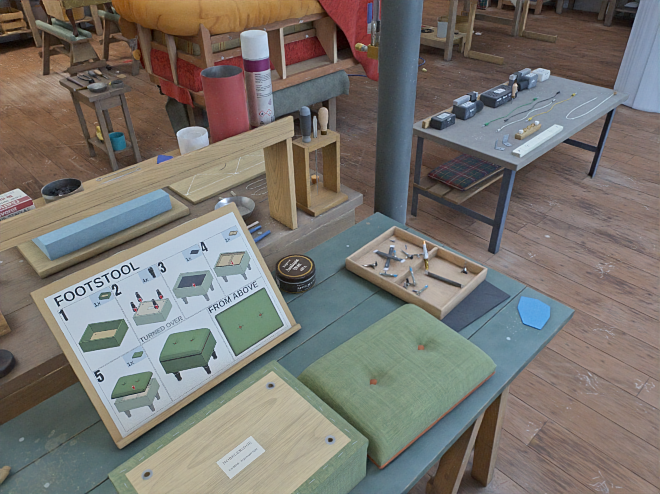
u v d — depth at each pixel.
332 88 3.761
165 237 1.092
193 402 1.069
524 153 2.481
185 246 1.111
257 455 0.848
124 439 0.974
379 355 1.066
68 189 1.070
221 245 1.156
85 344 0.976
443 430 1.006
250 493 0.797
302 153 1.468
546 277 2.624
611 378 2.103
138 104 4.672
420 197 3.278
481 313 1.259
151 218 1.524
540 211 3.122
